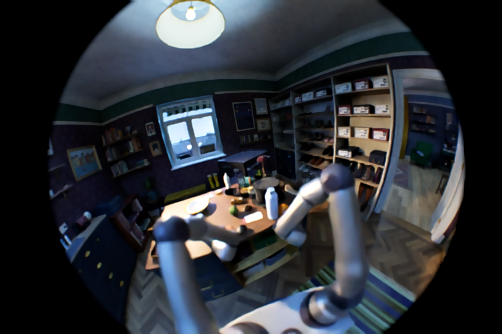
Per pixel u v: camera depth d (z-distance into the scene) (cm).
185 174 227.1
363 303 39.0
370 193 127.4
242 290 81.9
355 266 16.9
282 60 175.9
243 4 49.7
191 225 26.0
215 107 218.6
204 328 10.1
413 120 197.3
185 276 16.7
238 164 144.9
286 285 81.9
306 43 117.8
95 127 94.0
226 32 89.0
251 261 75.9
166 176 208.5
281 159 294.3
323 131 193.9
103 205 80.0
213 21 44.7
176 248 19.0
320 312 17.5
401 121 75.3
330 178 24.6
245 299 72.8
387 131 81.1
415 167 192.0
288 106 217.4
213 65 162.9
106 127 119.8
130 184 171.7
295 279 85.9
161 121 188.4
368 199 132.2
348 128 125.6
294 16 66.2
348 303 13.8
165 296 64.2
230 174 275.2
